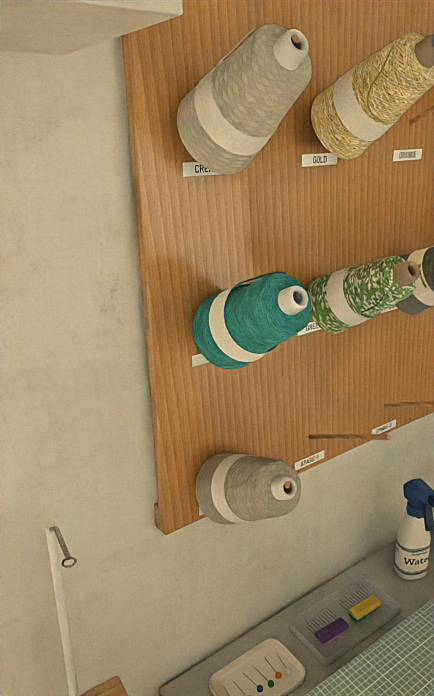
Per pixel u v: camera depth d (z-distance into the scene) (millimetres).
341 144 730
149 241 683
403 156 905
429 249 896
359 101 682
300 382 909
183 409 783
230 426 844
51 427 706
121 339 730
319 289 812
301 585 1114
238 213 748
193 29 644
